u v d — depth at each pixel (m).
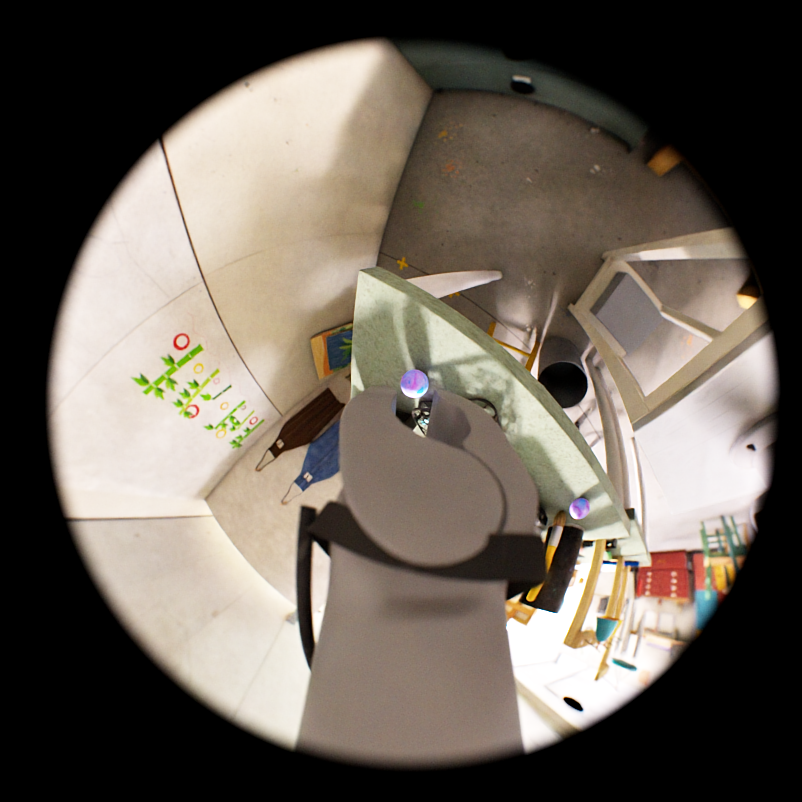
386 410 0.081
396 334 0.212
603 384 0.504
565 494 0.195
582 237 0.286
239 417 0.822
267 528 0.840
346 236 0.645
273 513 0.924
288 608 0.586
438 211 0.561
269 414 1.119
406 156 0.317
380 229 0.754
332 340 1.183
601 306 0.322
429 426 0.144
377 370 0.289
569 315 0.570
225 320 0.432
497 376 0.166
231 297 0.394
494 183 0.318
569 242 0.344
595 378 0.498
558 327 0.648
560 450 0.163
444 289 0.282
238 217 0.176
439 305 0.172
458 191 0.427
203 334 0.355
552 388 0.744
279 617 0.430
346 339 1.273
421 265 0.865
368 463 0.051
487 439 0.069
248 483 0.940
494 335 0.921
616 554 0.203
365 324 0.232
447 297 0.932
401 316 0.188
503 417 0.194
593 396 0.689
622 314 0.268
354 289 1.058
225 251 0.234
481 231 0.551
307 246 0.531
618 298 0.251
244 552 0.634
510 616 0.572
